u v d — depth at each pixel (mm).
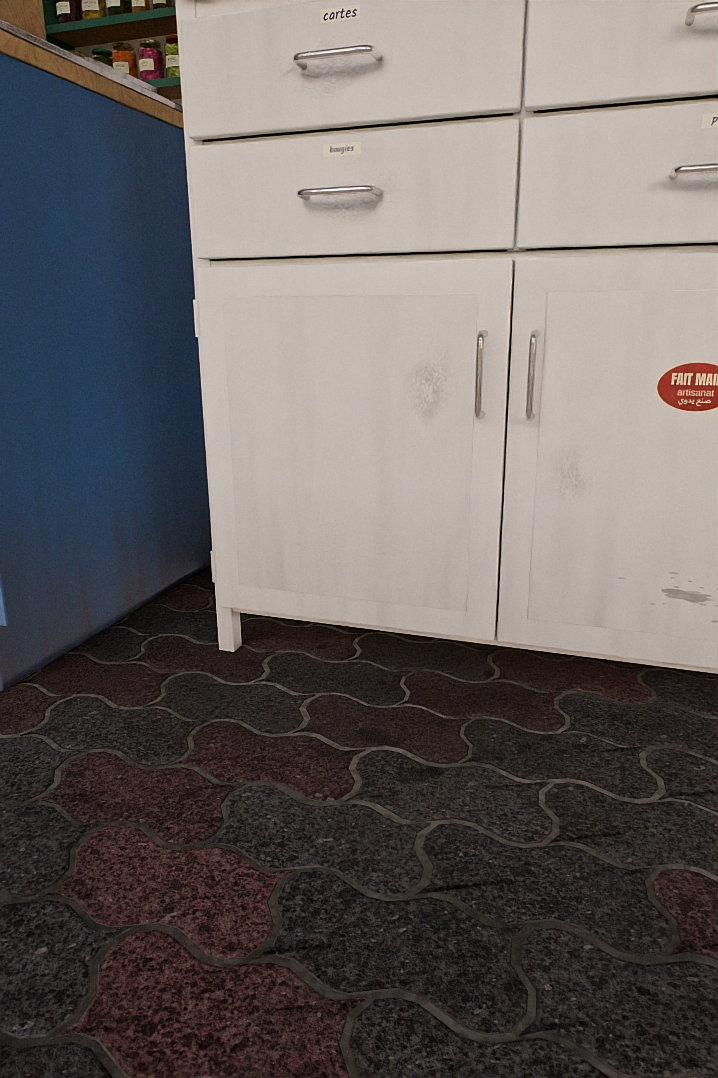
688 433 882
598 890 701
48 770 892
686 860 741
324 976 612
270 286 996
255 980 609
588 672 1130
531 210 871
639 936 649
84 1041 560
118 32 3833
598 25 800
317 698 1058
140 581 1380
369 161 913
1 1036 565
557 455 937
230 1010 582
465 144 873
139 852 755
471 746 942
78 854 753
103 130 1180
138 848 760
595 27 802
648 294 855
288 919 670
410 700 1051
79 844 770
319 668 1148
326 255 1056
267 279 995
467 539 1004
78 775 883
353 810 818
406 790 851
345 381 998
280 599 1126
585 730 973
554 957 629
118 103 1209
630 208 838
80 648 1222
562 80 825
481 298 915
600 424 910
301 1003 588
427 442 985
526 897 694
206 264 1035
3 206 1005
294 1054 547
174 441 1448
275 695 1068
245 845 764
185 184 1410
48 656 1163
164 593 1464
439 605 1044
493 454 963
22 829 790
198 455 1537
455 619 1044
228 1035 562
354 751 929
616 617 969
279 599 1126
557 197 858
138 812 816
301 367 1012
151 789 856
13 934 655
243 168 964
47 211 1082
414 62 867
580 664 1156
